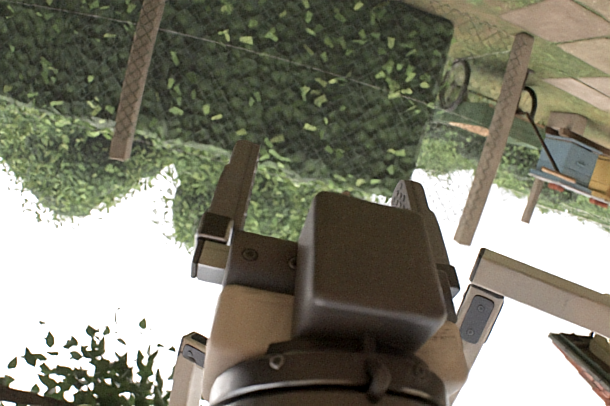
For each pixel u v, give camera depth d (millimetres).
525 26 2103
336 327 85
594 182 4305
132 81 2087
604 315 271
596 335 5318
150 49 2094
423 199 169
